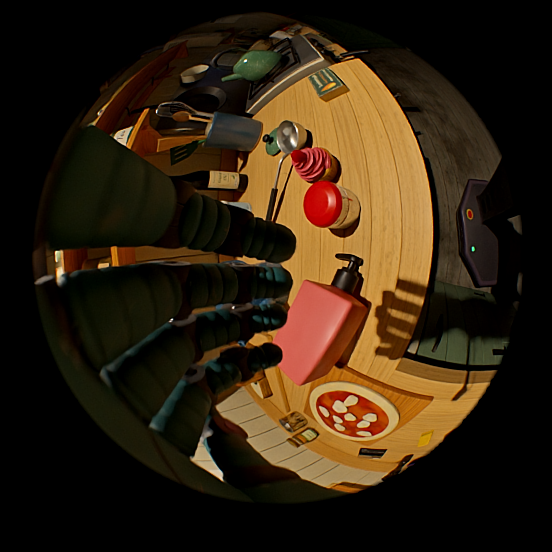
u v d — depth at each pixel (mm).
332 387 229
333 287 204
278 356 68
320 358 159
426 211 125
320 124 225
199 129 438
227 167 533
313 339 173
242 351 66
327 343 160
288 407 406
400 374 143
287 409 401
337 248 247
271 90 293
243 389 615
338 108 182
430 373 101
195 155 464
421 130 432
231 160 536
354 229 218
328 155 199
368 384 178
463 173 268
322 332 169
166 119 331
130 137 170
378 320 192
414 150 112
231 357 60
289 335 199
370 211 193
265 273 64
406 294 158
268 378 460
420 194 127
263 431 354
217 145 366
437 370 95
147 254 425
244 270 58
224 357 59
